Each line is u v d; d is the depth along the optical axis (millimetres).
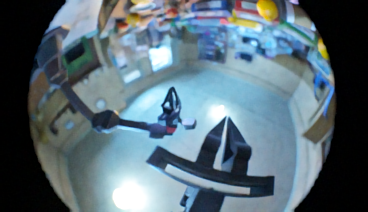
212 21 578
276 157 1065
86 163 1136
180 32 3299
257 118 1974
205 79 3681
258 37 1781
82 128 1722
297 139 1028
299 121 1192
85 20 95
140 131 338
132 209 680
